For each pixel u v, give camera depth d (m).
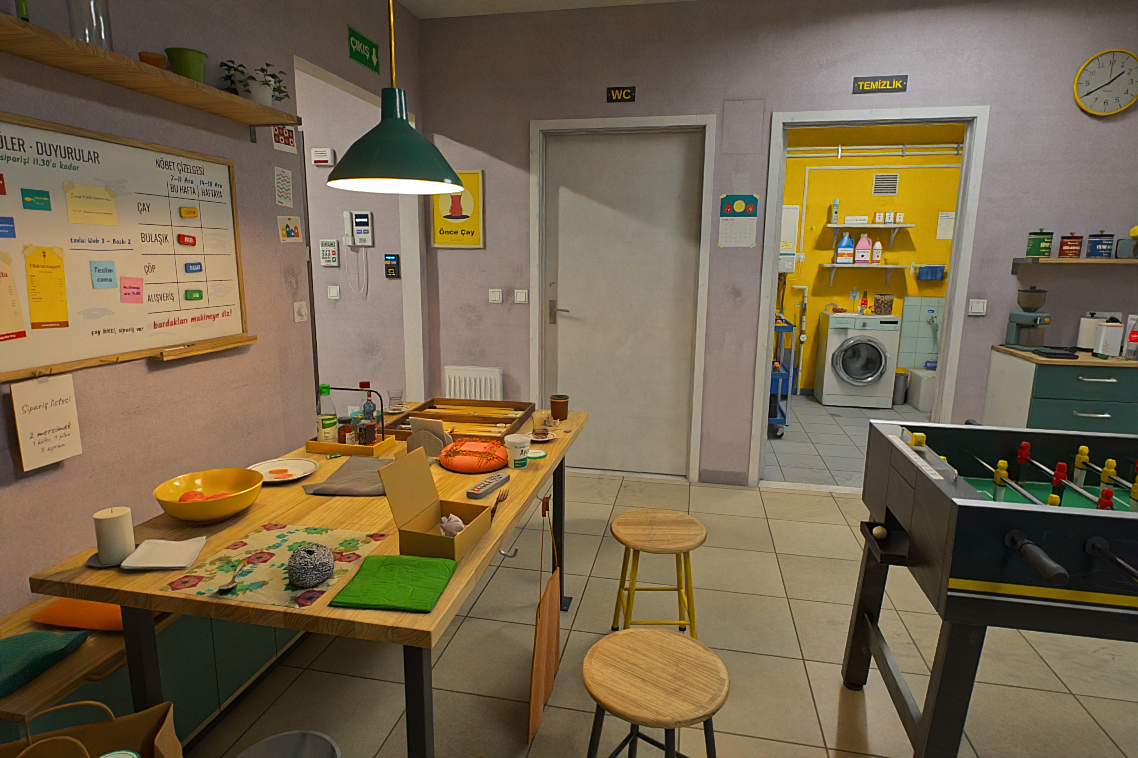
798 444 4.662
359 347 4.156
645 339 3.848
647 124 3.540
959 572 1.282
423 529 1.355
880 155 5.837
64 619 1.519
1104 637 1.249
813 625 2.361
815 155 5.916
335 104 3.893
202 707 1.729
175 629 1.624
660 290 3.778
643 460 3.988
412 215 3.818
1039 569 1.129
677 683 1.339
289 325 2.655
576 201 3.783
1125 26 3.039
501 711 1.899
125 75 1.722
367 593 1.113
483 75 3.684
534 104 3.655
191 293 2.104
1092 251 3.133
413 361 3.988
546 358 3.995
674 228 3.698
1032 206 3.249
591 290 3.861
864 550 1.953
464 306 3.960
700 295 3.649
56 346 1.679
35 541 1.661
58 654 1.397
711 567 2.795
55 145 1.652
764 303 3.586
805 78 3.352
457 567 1.225
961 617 1.297
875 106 3.310
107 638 1.487
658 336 3.829
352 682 2.020
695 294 3.712
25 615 1.578
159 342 2.001
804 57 3.336
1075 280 3.270
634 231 3.747
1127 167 3.138
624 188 3.714
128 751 0.873
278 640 2.041
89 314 1.766
